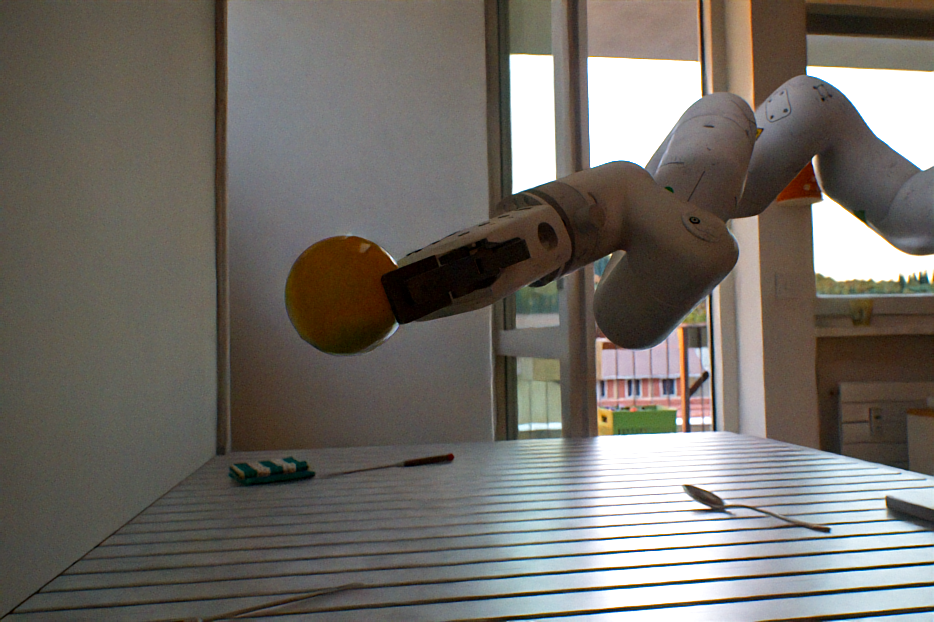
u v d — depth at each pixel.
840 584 0.618
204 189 1.354
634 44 4.391
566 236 0.512
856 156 0.812
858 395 2.603
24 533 0.619
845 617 0.552
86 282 0.766
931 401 2.474
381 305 0.418
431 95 2.323
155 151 1.032
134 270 0.929
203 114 1.354
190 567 0.711
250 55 2.242
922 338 2.754
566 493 1.009
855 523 0.826
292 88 2.257
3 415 0.585
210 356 1.388
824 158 0.827
